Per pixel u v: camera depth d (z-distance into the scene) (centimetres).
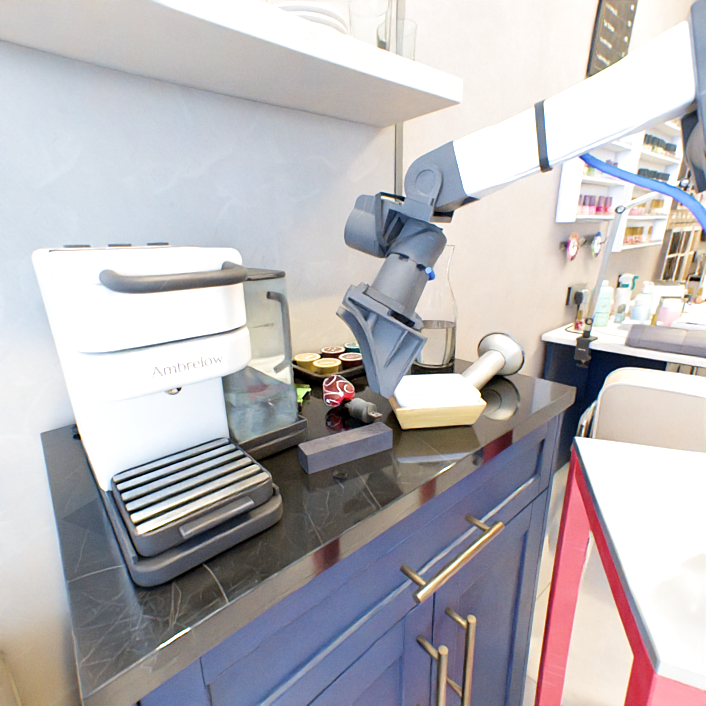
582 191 153.1
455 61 95.5
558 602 62.5
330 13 54.8
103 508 39.5
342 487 41.8
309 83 59.6
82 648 26.1
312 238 80.1
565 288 165.3
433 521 49.0
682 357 124.7
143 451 39.1
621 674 107.4
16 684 62.9
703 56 29.4
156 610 28.4
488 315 130.2
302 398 65.4
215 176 65.4
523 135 37.8
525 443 60.7
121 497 33.8
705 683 27.3
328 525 36.3
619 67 33.1
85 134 53.5
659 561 35.6
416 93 65.1
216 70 54.4
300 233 78.1
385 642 46.4
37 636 63.1
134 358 26.7
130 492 34.3
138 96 56.4
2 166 49.2
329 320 87.5
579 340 145.8
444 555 51.5
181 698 29.2
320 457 44.5
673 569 34.8
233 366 31.7
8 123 48.9
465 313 121.3
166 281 23.5
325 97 65.6
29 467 57.4
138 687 25.4
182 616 27.9
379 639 45.6
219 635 28.7
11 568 58.8
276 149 71.2
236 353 31.7
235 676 33.1
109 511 36.0
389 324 43.6
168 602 29.0
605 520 40.6
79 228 55.1
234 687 33.3
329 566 35.1
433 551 50.6
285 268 77.6
